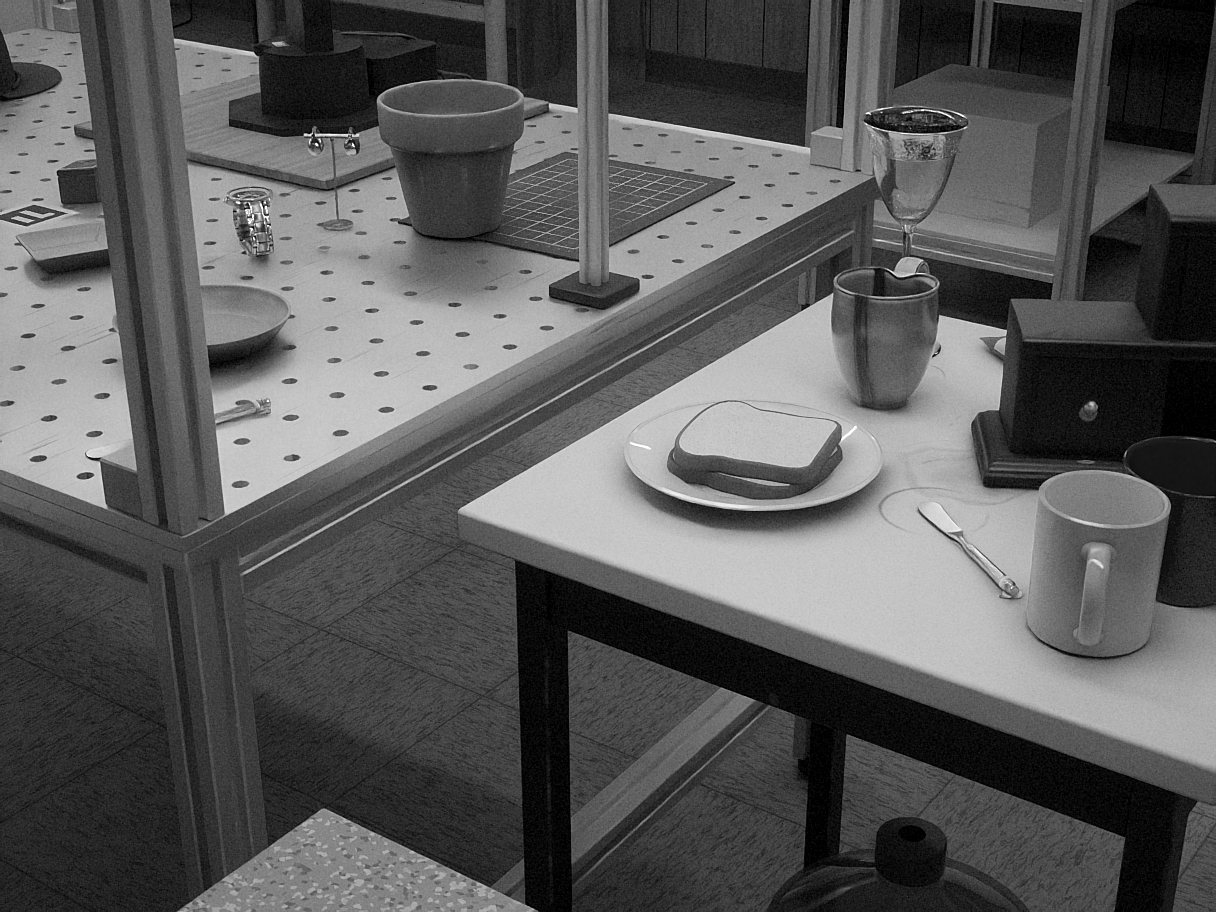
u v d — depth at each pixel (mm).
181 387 1167
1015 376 1367
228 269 1685
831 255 1935
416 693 2472
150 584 1261
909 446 1443
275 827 2203
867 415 1499
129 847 2168
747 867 2129
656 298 1633
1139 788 1116
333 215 1832
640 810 1880
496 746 2357
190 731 1313
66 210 1850
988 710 1125
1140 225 4312
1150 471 1245
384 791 2268
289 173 1929
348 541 2874
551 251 1720
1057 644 1158
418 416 1382
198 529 1212
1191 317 1323
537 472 1403
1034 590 1166
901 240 3597
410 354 1492
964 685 1129
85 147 2066
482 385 1442
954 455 1428
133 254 1138
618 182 1924
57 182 1941
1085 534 1116
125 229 1128
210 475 1209
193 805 1335
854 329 1468
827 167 1981
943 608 1211
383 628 2629
